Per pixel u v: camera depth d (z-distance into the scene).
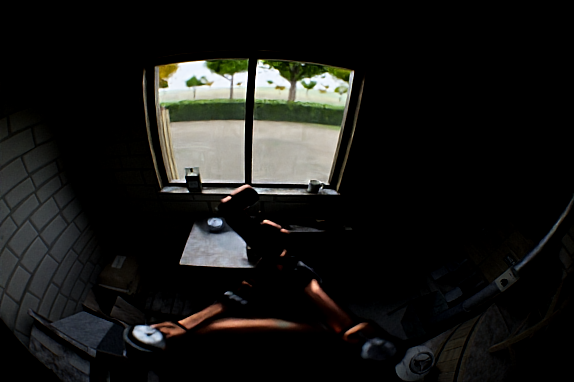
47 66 0.292
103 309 0.865
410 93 0.880
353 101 0.970
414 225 1.670
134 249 1.307
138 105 0.803
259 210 1.344
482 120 0.969
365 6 0.521
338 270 1.883
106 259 1.167
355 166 1.184
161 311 1.149
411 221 1.622
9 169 0.288
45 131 0.526
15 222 0.330
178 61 0.730
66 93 0.598
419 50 0.684
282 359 0.207
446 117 0.975
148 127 0.911
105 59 0.555
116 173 1.038
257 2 0.516
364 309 1.424
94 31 0.374
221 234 1.157
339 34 0.666
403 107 0.943
